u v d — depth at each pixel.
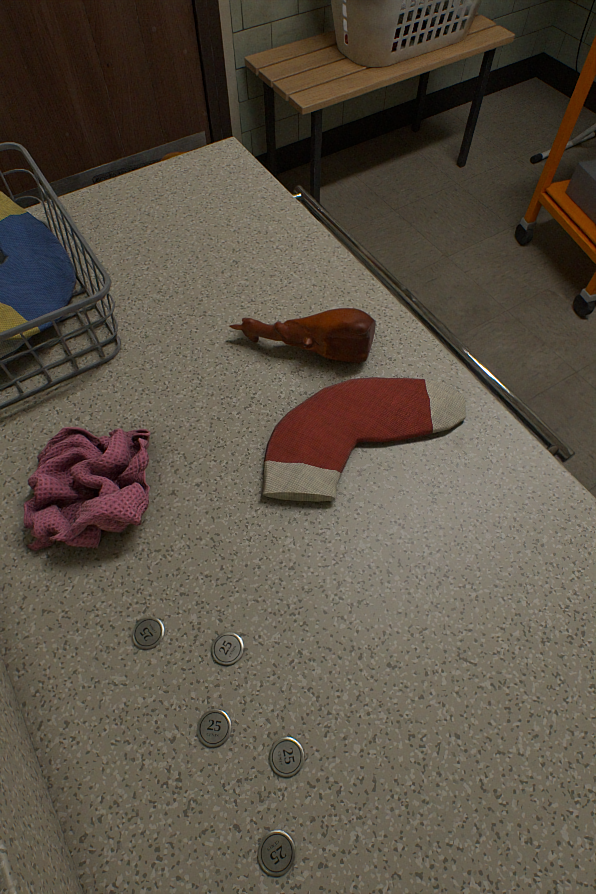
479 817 0.373
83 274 0.604
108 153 1.814
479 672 0.420
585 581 0.455
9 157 1.666
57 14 1.478
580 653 0.427
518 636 0.433
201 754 0.392
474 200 2.138
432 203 2.128
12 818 0.315
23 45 1.488
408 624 0.438
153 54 1.672
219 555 0.466
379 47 1.698
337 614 0.442
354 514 0.485
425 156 2.283
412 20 1.670
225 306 0.612
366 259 0.716
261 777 0.385
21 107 1.589
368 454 0.516
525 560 0.464
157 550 0.469
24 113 1.604
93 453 0.493
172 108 1.819
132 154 1.859
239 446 0.521
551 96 2.516
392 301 0.616
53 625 0.437
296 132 2.128
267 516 0.484
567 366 1.725
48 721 0.402
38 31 1.483
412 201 2.134
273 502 0.491
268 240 0.667
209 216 0.689
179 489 0.498
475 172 2.228
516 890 0.354
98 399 0.548
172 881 0.356
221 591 0.451
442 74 2.300
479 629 0.436
